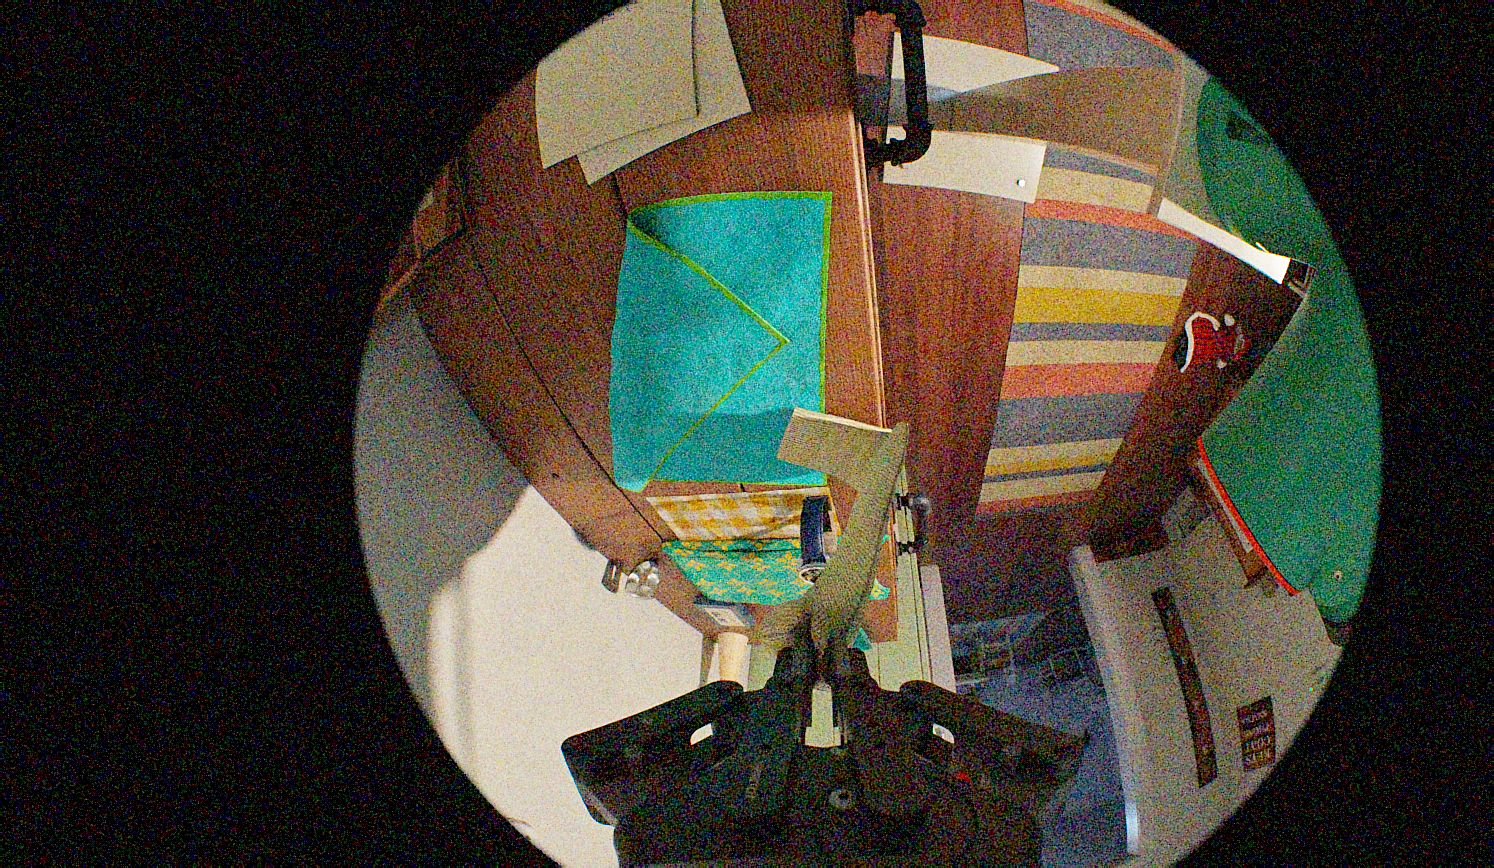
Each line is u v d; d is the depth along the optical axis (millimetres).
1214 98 87
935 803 57
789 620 142
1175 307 1028
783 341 242
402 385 165
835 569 200
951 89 617
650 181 160
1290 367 103
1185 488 1852
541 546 354
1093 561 2151
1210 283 942
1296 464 98
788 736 73
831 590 190
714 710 87
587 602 419
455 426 240
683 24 90
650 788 57
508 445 300
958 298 1054
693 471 337
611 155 141
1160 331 1105
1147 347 1158
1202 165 135
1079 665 5011
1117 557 2146
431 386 205
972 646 3815
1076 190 792
